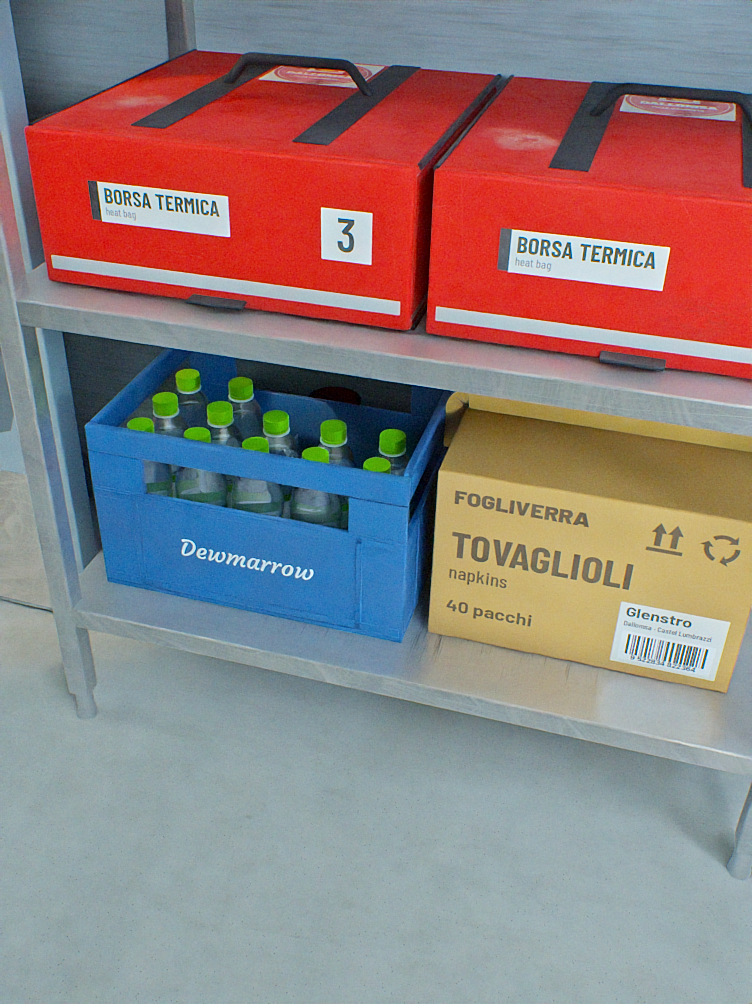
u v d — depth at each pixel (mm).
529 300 972
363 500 1177
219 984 1119
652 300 939
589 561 1169
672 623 1182
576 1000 1111
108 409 1268
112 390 1749
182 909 1193
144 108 1094
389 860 1253
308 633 1290
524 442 1214
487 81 1228
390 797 1332
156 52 1415
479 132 1039
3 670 1511
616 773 1372
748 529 1091
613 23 1238
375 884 1225
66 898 1202
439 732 1426
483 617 1257
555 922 1188
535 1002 1108
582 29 1251
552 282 956
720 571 1128
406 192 950
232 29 1369
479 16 1275
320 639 1281
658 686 1224
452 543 1210
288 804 1320
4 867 1235
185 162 996
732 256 898
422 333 1034
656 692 1215
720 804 1332
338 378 1610
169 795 1328
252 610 1319
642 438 1226
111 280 1091
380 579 1231
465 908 1201
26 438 1183
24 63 1478
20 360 1124
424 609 1332
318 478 1177
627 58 1254
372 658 1255
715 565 1125
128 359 1705
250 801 1323
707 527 1103
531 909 1201
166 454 1222
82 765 1366
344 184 962
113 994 1107
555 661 1256
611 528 1138
